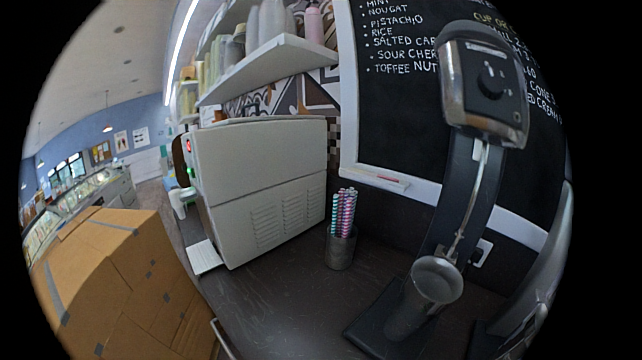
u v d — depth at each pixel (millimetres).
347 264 443
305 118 460
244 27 432
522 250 140
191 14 739
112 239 358
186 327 589
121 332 224
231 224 401
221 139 324
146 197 3425
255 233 457
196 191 409
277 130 407
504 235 207
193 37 1207
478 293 245
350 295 368
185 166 426
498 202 217
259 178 417
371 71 378
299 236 602
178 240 1960
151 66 2085
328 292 384
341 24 342
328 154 626
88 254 257
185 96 1589
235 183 378
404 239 468
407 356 175
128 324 274
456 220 196
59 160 1560
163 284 531
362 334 247
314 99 581
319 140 516
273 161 429
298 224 568
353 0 267
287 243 569
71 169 1973
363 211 564
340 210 406
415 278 224
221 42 554
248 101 916
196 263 446
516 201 166
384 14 243
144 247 463
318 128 497
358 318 284
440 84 114
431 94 286
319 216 636
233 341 261
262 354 240
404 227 459
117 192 1861
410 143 383
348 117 483
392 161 442
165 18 861
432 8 128
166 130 4814
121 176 2039
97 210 555
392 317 216
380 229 530
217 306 340
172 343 447
